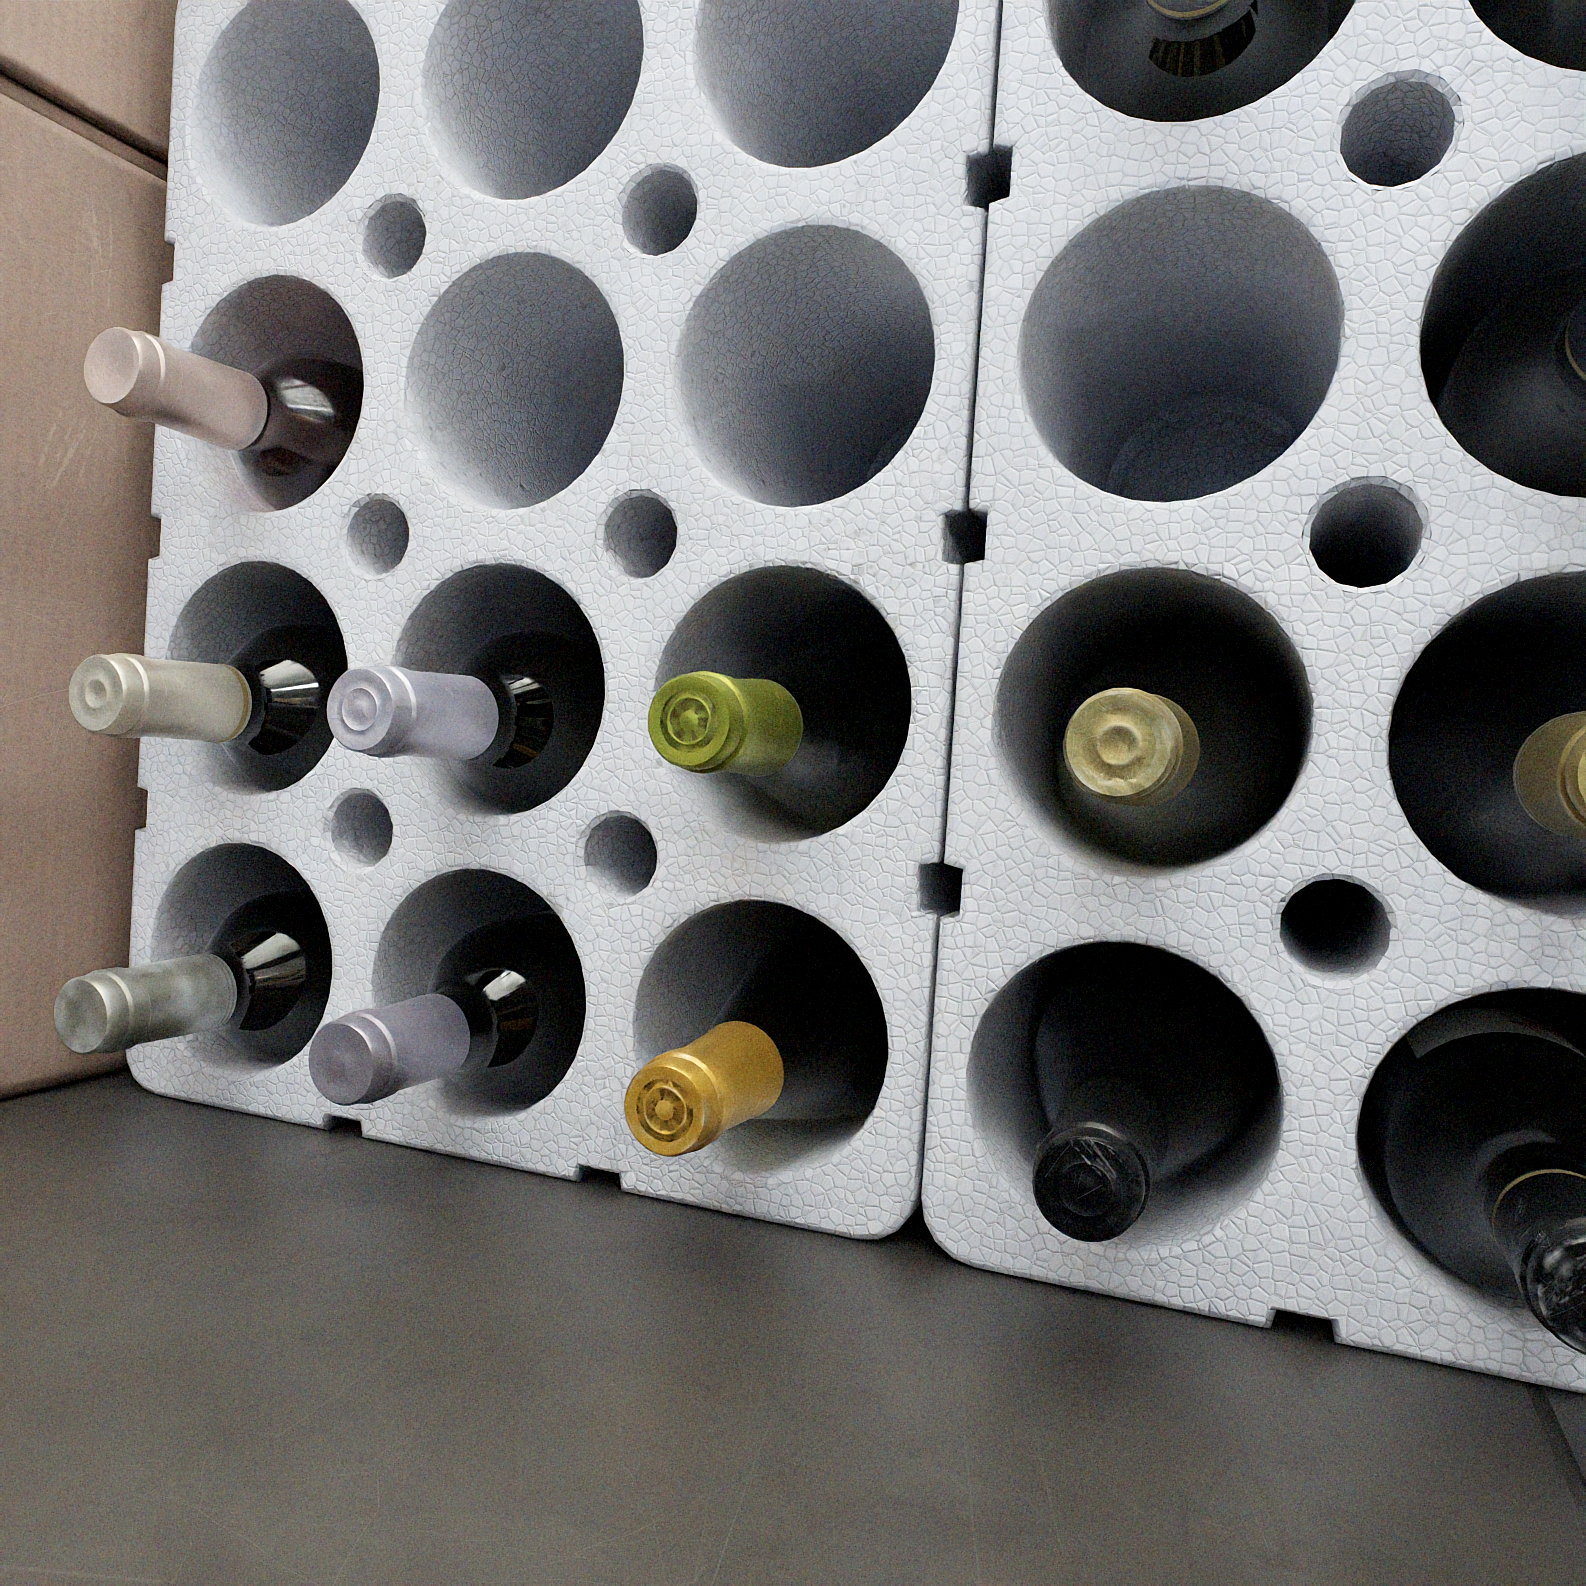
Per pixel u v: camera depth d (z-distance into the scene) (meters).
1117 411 0.565
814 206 0.434
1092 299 0.448
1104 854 0.450
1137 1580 0.260
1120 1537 0.274
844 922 0.431
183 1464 0.278
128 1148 0.477
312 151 0.593
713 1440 0.302
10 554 0.505
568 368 0.576
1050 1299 0.395
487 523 0.481
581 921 0.468
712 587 0.449
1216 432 0.602
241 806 0.525
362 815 0.527
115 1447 0.283
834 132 0.563
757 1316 0.369
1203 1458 0.308
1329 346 0.423
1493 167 0.358
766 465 0.535
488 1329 0.351
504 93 0.534
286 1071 0.517
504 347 0.536
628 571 0.477
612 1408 0.313
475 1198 0.449
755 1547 0.262
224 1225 0.410
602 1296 0.376
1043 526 0.403
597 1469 0.287
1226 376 0.565
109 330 0.451
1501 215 0.374
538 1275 0.388
